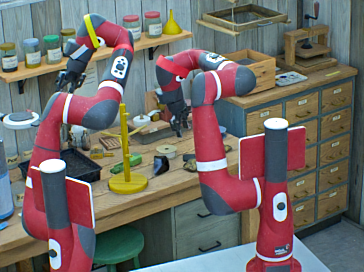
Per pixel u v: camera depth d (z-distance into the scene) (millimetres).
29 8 3534
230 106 3917
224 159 2923
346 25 4215
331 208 4451
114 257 3484
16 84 3619
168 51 4043
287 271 3007
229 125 3966
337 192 4436
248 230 3781
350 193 4544
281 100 3964
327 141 4257
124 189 3337
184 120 3448
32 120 3279
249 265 3105
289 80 4059
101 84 2902
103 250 3538
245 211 3759
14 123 3257
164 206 3457
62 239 2667
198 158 2919
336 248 4336
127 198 3307
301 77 4089
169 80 3258
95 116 2789
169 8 3958
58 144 2843
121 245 3572
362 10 4089
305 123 4112
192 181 3448
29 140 3751
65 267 2702
